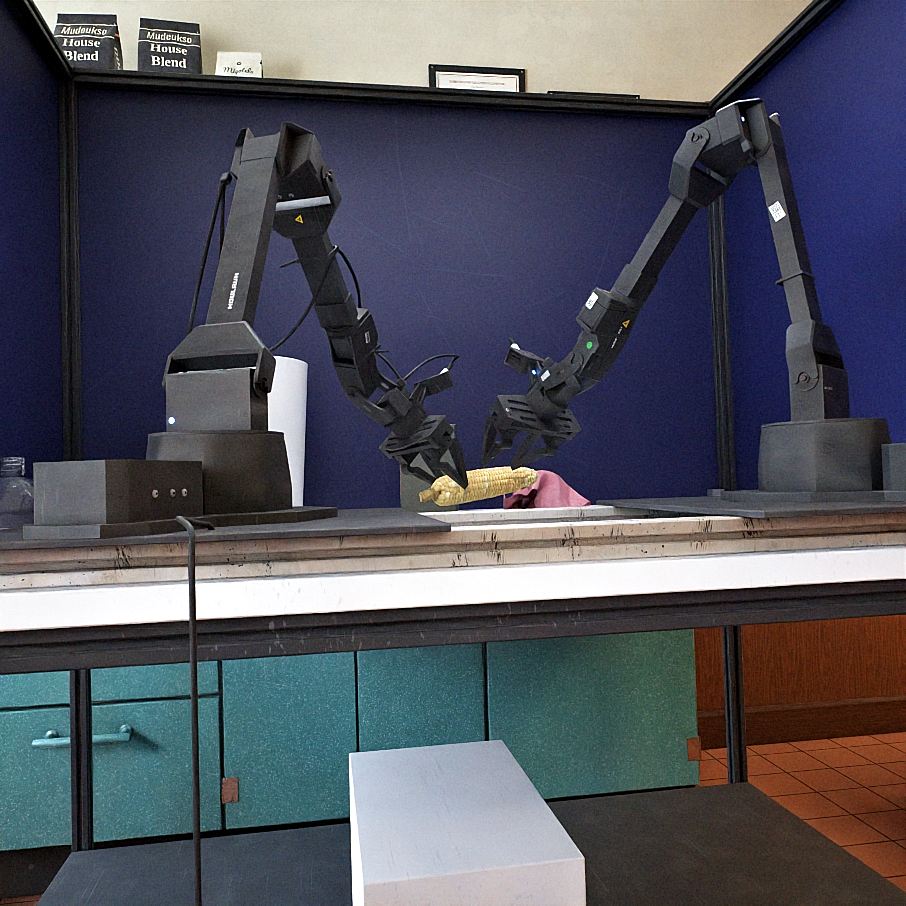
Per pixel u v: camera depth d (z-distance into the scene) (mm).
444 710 1848
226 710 1773
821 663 2671
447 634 597
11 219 1309
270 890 1338
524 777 1054
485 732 1862
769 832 1496
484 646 1891
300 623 579
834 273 1426
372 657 1828
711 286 1813
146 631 560
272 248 1653
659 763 1924
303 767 1794
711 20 2699
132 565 567
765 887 1300
